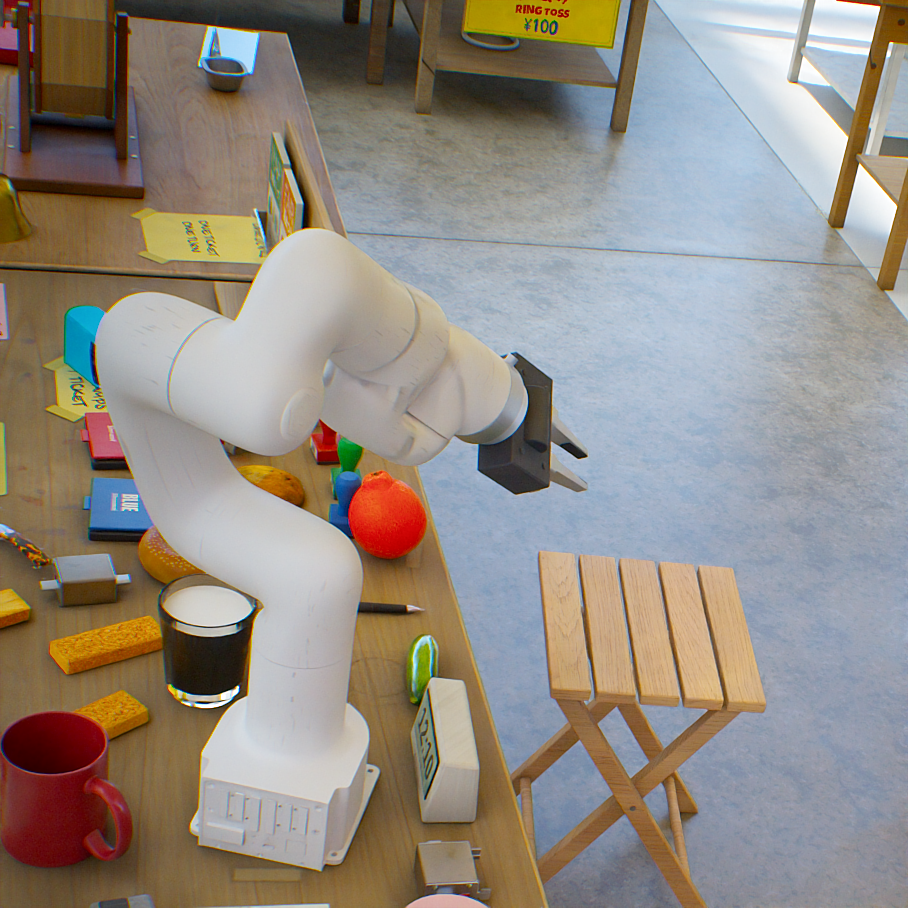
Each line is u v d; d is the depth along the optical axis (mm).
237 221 2494
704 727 2331
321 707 1463
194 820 1505
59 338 2130
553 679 2226
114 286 2265
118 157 2535
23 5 2421
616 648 2308
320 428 2082
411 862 1525
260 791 1452
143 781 1539
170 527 1410
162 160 2614
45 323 2152
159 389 1252
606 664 2275
